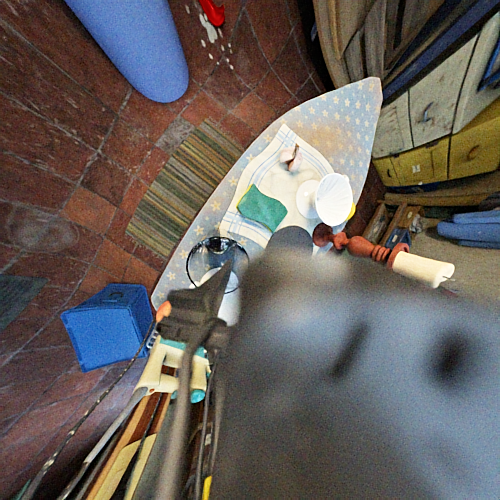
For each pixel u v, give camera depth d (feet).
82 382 3.821
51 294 2.948
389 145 3.697
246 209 0.994
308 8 2.921
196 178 3.346
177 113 2.723
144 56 1.900
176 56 2.107
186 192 3.367
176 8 2.354
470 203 3.535
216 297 0.394
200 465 0.487
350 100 1.049
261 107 3.227
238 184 1.010
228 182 0.989
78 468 4.689
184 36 2.425
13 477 4.079
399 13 3.016
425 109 2.835
